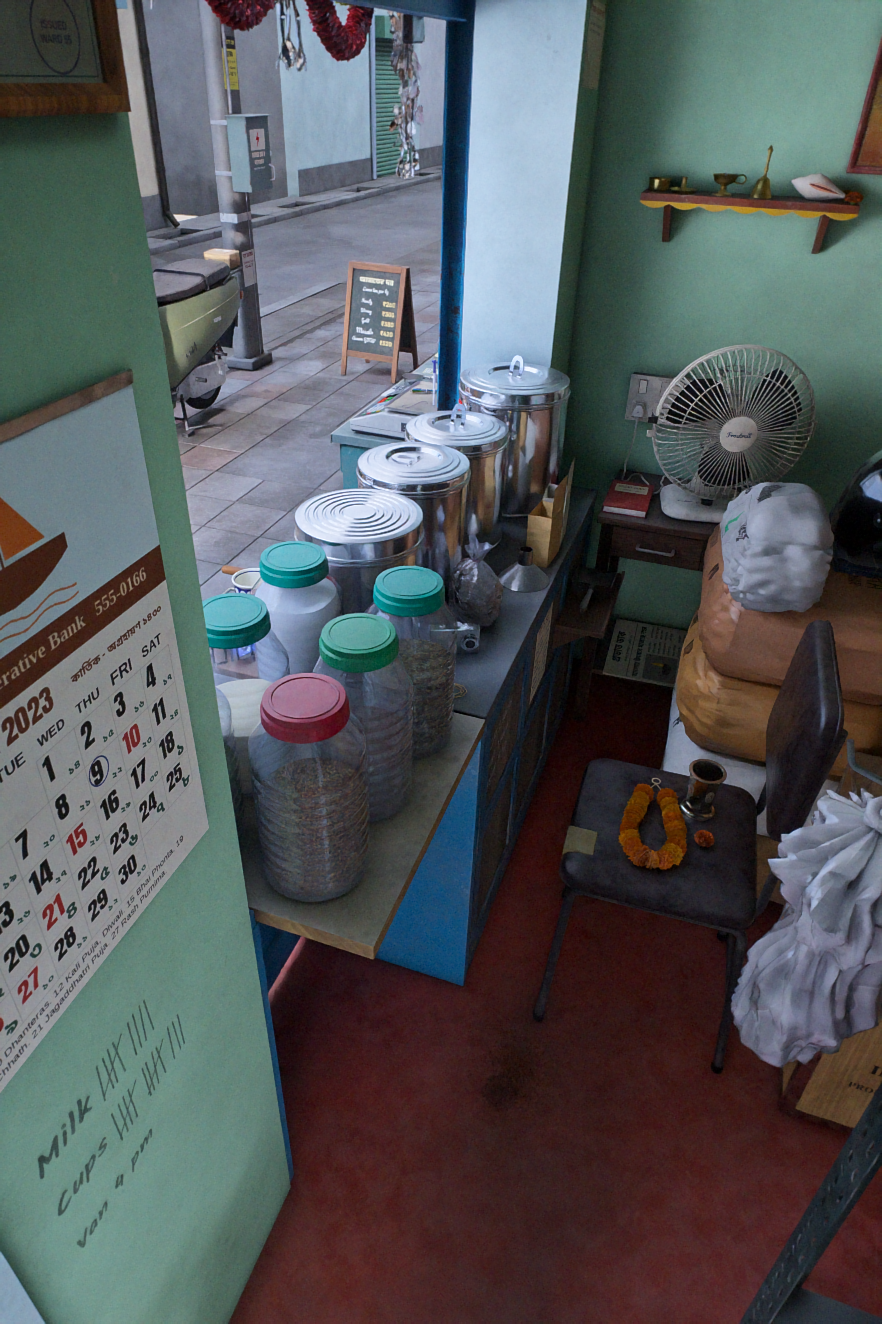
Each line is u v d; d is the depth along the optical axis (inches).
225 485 174.70
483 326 93.19
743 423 86.58
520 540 87.17
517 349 93.27
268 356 246.70
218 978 45.13
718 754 81.49
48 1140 33.40
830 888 27.48
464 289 91.78
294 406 216.75
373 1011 77.69
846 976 29.65
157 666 33.29
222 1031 47.06
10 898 28.06
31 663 26.68
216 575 143.71
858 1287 60.74
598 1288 60.32
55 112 22.72
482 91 81.45
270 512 164.66
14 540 24.95
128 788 33.18
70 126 24.03
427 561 72.92
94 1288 39.39
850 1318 41.91
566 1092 71.91
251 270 232.31
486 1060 74.08
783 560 64.82
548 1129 69.35
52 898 30.15
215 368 202.61
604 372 102.59
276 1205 62.89
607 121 89.01
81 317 25.95
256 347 242.91
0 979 28.42
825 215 83.36
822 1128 69.93
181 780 36.87
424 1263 61.34
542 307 90.06
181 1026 42.21
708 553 83.26
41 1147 33.05
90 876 32.03
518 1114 70.29
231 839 43.14
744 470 92.96
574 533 88.80
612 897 65.88
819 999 30.10
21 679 26.42
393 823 53.93
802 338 93.56
